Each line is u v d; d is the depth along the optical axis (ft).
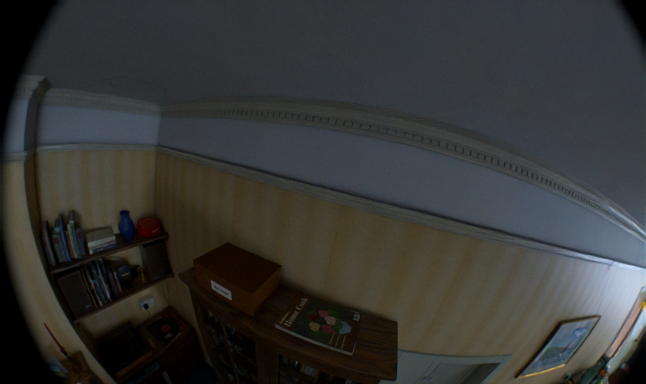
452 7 0.392
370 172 2.246
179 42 0.761
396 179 2.179
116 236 2.433
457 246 2.058
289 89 1.789
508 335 1.873
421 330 2.269
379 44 0.779
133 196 2.980
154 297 3.571
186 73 1.344
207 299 1.844
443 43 0.613
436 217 2.022
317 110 2.164
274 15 0.631
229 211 2.866
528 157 1.500
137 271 2.984
